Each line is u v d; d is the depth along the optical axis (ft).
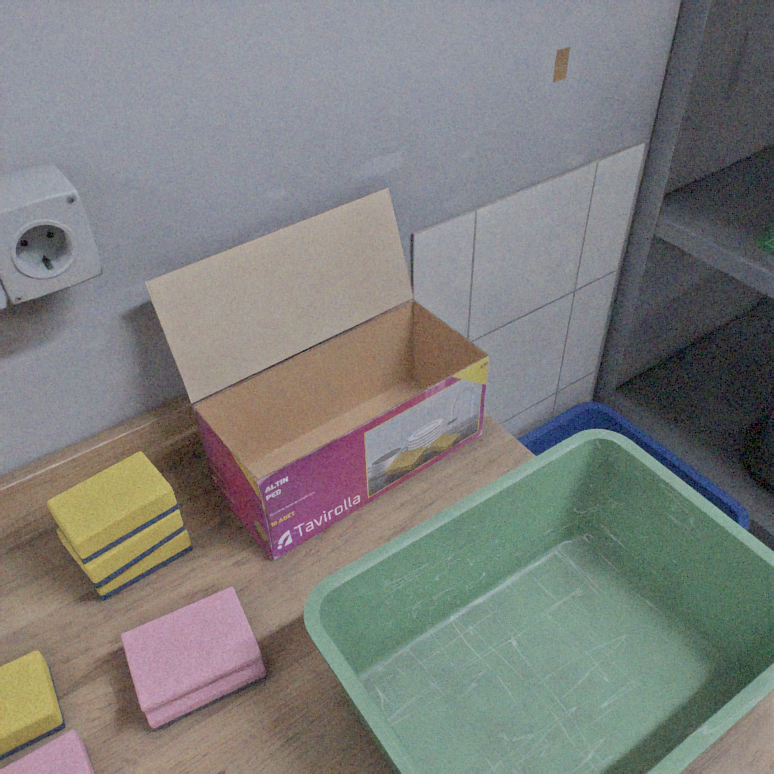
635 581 2.243
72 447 2.386
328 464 2.249
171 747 1.930
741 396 4.385
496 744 1.911
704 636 2.096
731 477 3.945
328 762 1.896
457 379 2.421
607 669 2.050
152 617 2.201
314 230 2.401
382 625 2.006
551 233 3.258
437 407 2.437
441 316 3.130
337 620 1.875
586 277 3.609
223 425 2.438
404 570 1.941
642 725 1.939
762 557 1.851
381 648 2.058
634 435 4.014
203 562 2.336
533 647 2.101
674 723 1.941
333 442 2.202
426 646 2.109
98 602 2.241
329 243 2.443
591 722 1.947
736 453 4.065
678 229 3.406
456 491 2.523
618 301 3.883
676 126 3.188
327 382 2.639
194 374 2.293
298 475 2.192
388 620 2.011
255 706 2.004
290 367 2.486
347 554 2.348
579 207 3.272
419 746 1.911
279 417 2.585
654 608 2.182
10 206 1.737
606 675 2.038
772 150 3.924
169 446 2.567
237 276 2.293
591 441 2.154
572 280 3.553
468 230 2.936
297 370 2.514
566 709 1.973
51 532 2.430
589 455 2.183
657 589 2.194
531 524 2.196
